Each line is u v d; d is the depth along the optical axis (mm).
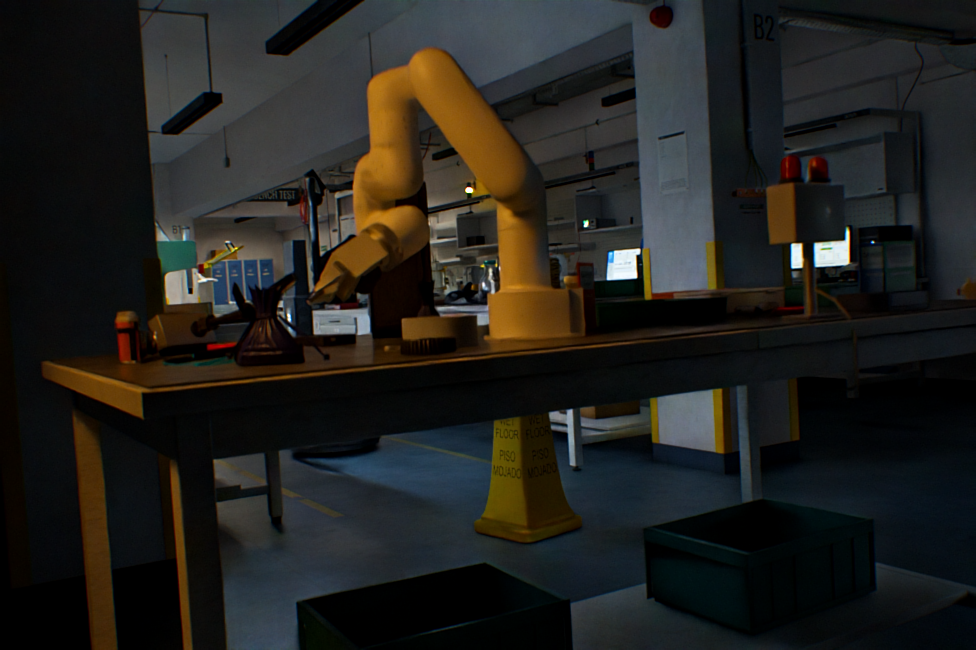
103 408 1475
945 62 6572
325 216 16355
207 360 1409
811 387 7595
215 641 1067
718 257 4394
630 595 2164
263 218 18532
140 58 3074
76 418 1714
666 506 3880
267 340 1202
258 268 18032
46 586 2950
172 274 14161
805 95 7517
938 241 6797
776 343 1467
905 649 2290
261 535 3794
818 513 2174
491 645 1585
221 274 17673
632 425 4954
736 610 1902
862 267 1770
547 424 3605
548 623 1637
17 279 2899
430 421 1209
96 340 3017
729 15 4416
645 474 4548
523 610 1610
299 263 5616
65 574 2980
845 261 7159
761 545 2305
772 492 4019
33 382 2926
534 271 1475
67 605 2982
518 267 1474
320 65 8791
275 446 1105
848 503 3754
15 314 2898
